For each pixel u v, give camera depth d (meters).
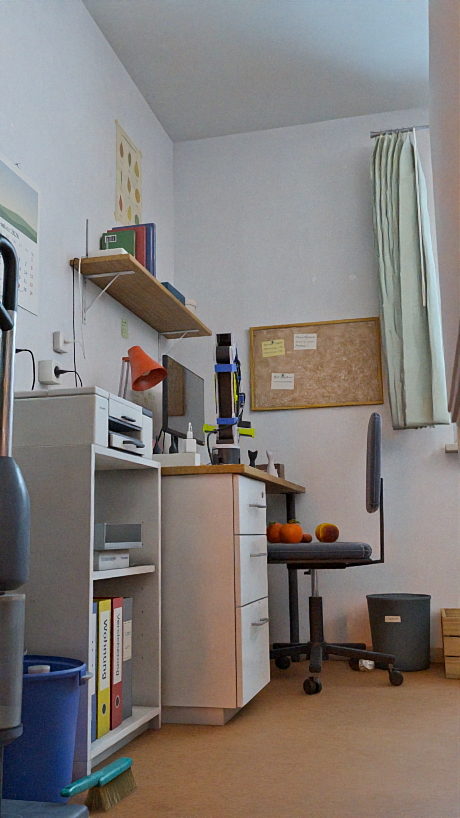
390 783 1.655
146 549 2.254
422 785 1.639
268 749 1.934
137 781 1.696
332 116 3.679
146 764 1.822
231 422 2.560
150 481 2.285
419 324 3.271
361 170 3.631
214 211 3.785
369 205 3.594
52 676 1.524
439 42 1.034
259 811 1.499
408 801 1.542
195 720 2.207
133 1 2.870
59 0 2.674
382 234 3.349
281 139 3.758
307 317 3.582
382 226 3.352
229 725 2.186
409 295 3.280
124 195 3.182
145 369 2.592
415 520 3.317
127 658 2.064
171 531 2.304
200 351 3.686
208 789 1.634
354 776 1.707
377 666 3.072
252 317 3.649
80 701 1.734
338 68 3.301
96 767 1.804
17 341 2.255
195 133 3.814
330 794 1.591
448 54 0.844
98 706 1.844
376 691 2.628
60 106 2.633
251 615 2.339
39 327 2.393
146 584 2.237
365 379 3.456
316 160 3.695
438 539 3.281
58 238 2.559
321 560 2.711
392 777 1.696
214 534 2.270
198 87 3.424
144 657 2.204
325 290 3.581
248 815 1.478
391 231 3.343
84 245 2.762
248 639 2.282
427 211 3.408
